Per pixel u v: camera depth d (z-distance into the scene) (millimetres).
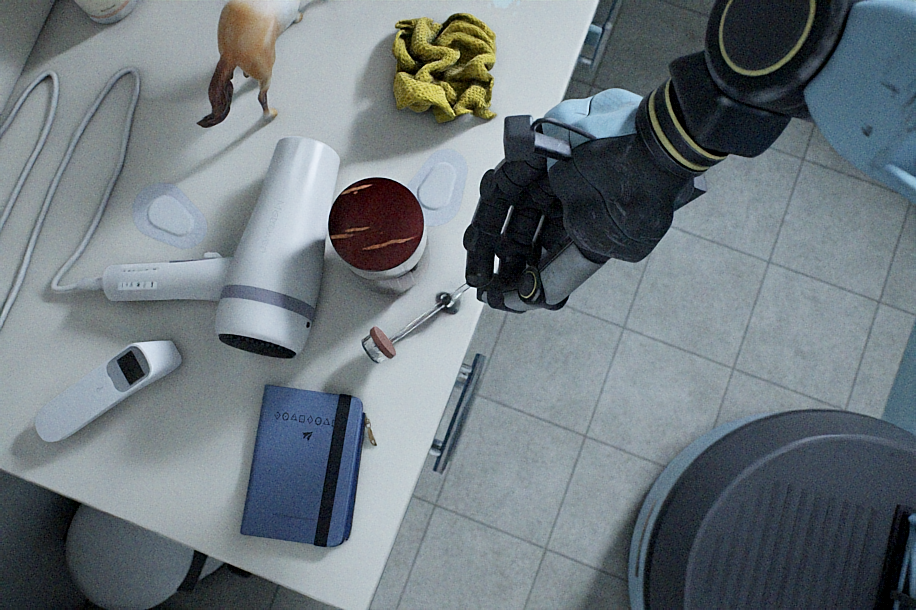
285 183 740
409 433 773
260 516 754
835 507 1271
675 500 1350
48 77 833
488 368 1620
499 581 1562
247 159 815
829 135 385
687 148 473
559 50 823
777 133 472
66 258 806
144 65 832
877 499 1271
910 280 1624
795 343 1612
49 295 801
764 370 1606
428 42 814
